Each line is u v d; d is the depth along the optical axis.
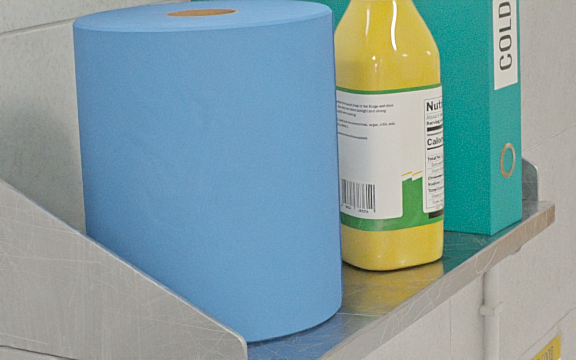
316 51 0.911
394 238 1.052
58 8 1.120
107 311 0.872
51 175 1.128
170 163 0.885
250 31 0.873
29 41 1.092
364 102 1.030
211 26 0.868
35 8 1.095
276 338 0.920
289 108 0.896
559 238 2.232
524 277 2.101
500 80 1.133
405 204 1.050
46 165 1.122
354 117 1.039
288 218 0.909
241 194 0.891
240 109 0.880
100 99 0.902
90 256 0.870
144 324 0.860
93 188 0.928
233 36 0.870
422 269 1.060
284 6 0.965
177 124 0.879
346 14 1.052
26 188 1.102
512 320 2.070
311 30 0.904
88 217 0.945
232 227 0.893
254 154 0.889
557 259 2.231
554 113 2.168
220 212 0.890
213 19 0.903
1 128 1.071
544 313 2.195
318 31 0.911
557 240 2.224
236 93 0.878
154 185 0.891
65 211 1.147
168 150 0.884
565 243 2.260
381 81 1.026
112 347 0.876
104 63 0.893
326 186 0.936
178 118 0.878
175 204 0.890
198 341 0.843
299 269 0.920
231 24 0.870
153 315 0.855
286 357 0.884
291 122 0.899
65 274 0.882
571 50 2.223
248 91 0.880
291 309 0.921
